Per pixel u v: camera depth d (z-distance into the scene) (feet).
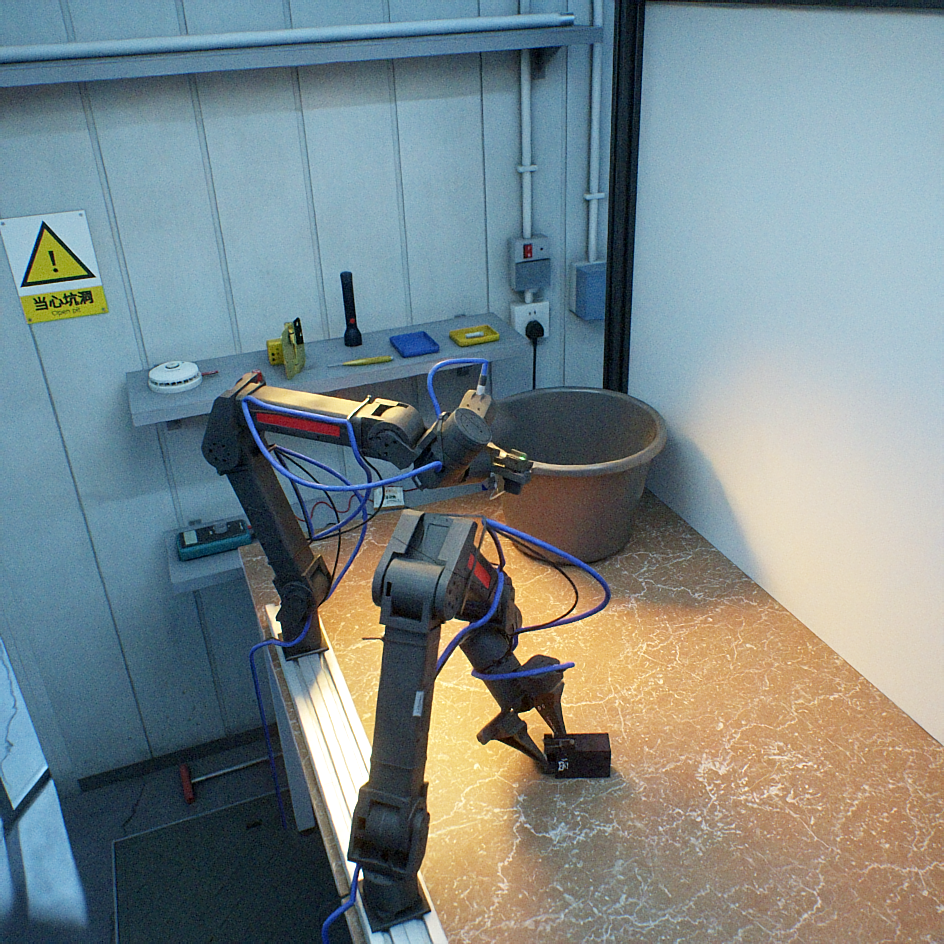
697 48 4.861
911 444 4.027
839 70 3.972
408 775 3.264
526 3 5.993
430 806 4.034
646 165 5.558
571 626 5.091
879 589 4.408
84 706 7.171
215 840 7.058
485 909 3.583
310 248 6.250
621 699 4.573
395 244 6.455
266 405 4.002
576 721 4.452
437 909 3.591
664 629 5.037
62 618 6.778
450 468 3.959
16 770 7.757
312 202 6.134
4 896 6.686
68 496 6.392
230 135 5.758
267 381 5.848
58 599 6.700
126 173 5.638
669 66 5.129
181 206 5.836
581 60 6.363
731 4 4.538
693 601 5.246
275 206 6.045
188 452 6.570
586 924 3.511
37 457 6.197
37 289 5.733
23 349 5.866
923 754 4.186
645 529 5.929
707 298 5.247
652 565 5.574
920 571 4.133
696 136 5.028
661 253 5.603
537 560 5.667
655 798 4.025
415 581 3.210
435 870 3.747
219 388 5.778
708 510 5.706
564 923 3.518
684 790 4.058
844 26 3.896
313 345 6.383
